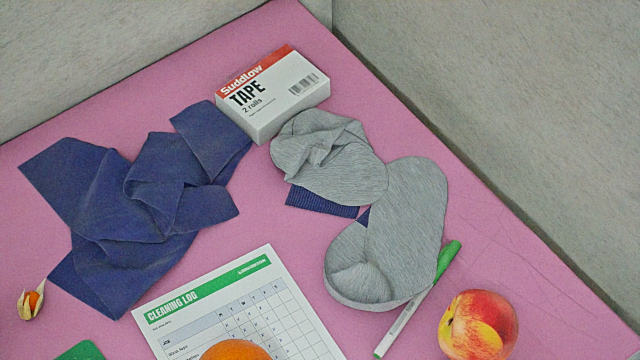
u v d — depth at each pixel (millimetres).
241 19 1355
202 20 1330
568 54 1088
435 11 1251
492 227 1183
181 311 1134
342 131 1242
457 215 1193
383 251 1164
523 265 1157
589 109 1104
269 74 1270
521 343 1108
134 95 1294
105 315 1134
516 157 1264
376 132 1256
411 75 1372
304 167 1224
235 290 1146
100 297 1134
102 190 1195
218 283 1151
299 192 1210
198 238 1184
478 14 1183
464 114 1313
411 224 1182
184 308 1136
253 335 1117
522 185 1284
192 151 1229
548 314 1125
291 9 1363
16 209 1210
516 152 1259
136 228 1172
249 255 1169
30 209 1209
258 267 1161
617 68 1037
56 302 1145
